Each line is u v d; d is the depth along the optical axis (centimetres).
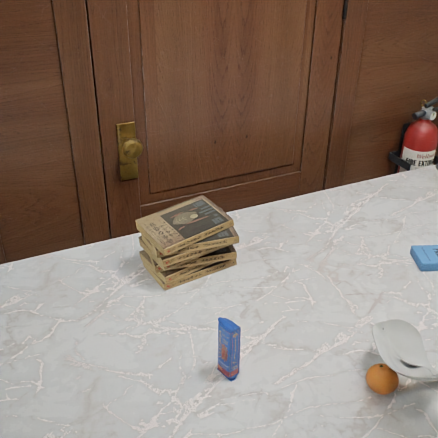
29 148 135.1
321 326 107.7
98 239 154.9
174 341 103.9
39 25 123.0
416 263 124.7
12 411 90.1
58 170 140.9
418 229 137.5
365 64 166.2
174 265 115.3
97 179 146.1
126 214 155.6
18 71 125.7
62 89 131.8
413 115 174.9
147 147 149.0
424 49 173.2
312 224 139.0
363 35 160.3
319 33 154.4
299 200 149.1
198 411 90.5
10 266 123.1
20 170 136.8
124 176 149.4
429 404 92.1
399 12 162.5
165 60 139.5
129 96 139.7
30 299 113.7
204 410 90.6
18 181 137.9
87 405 91.3
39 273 121.0
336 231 136.3
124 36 132.1
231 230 119.2
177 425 88.1
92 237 153.8
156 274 118.3
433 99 175.8
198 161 157.8
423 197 151.1
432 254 124.6
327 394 93.7
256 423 88.6
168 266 114.5
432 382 96.1
